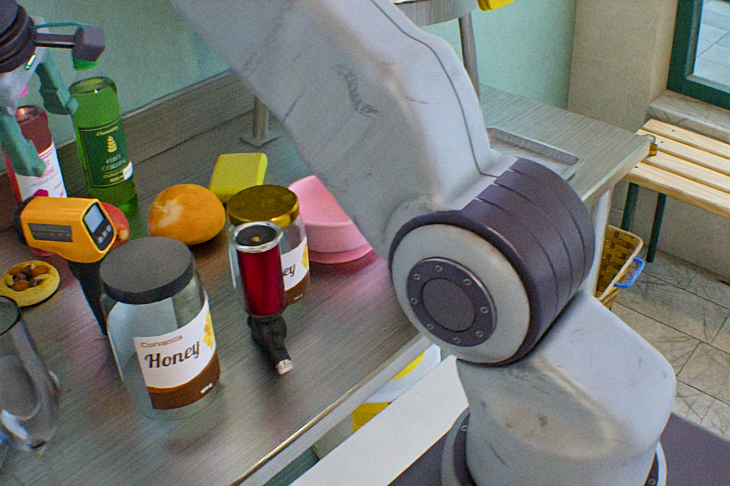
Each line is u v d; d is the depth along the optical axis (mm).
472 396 361
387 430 732
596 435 326
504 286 314
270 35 346
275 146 1140
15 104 648
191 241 908
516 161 356
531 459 336
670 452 423
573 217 341
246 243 694
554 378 331
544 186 342
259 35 350
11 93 618
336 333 790
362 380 733
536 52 1936
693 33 1969
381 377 751
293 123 365
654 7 1859
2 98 617
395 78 316
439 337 347
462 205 325
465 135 341
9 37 595
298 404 709
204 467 648
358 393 729
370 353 764
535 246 317
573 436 330
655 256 2193
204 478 637
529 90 1979
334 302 832
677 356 1836
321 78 340
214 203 928
